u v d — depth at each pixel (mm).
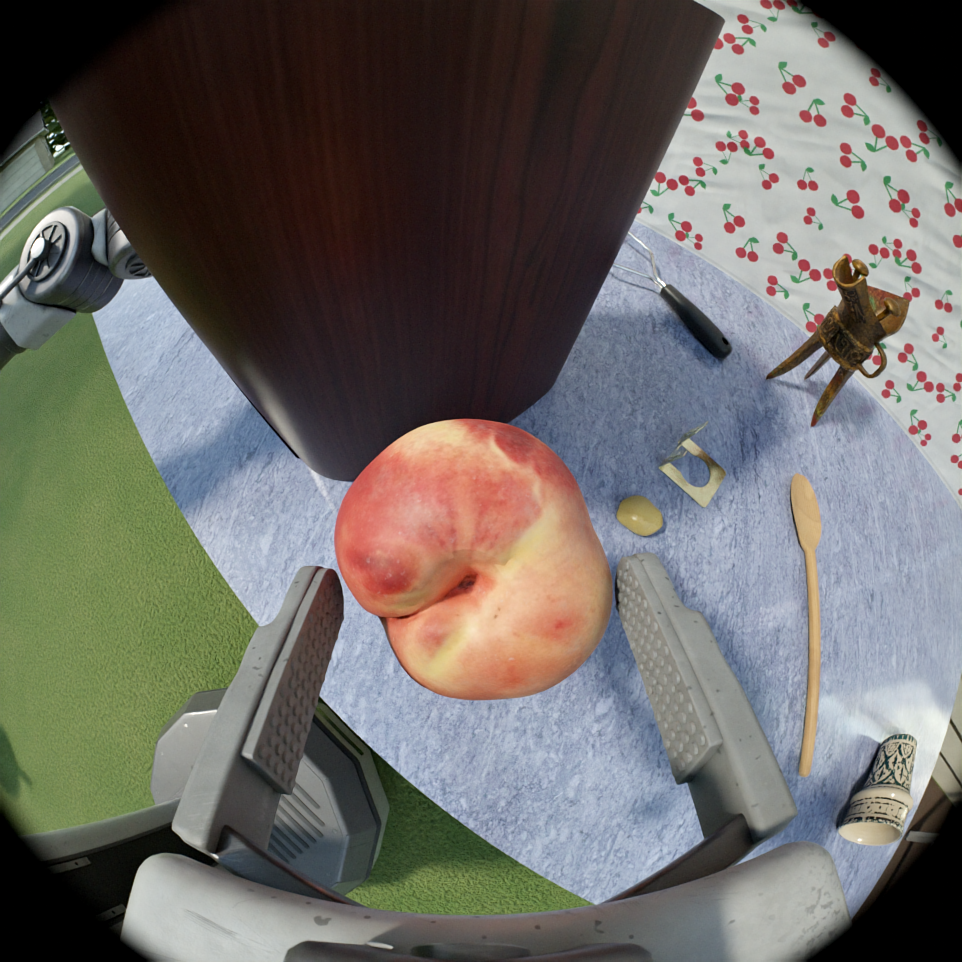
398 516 102
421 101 83
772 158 311
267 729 70
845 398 407
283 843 505
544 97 94
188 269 108
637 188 166
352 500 113
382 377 209
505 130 103
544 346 270
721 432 367
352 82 69
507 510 101
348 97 73
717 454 355
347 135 85
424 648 107
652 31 72
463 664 105
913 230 220
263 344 155
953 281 207
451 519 100
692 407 378
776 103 245
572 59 81
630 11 63
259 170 83
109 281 201
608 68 87
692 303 413
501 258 165
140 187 70
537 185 133
